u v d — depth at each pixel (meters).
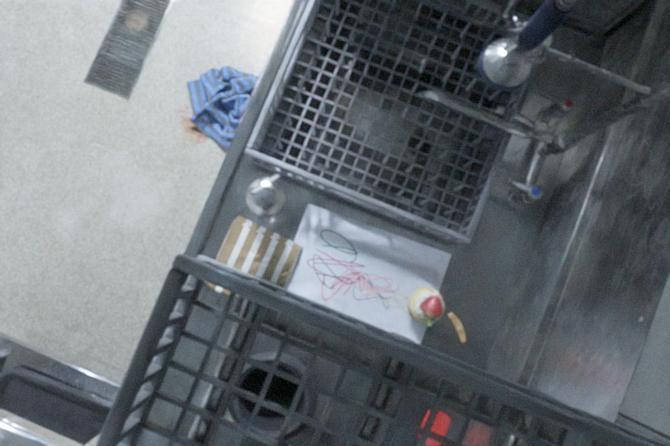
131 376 0.421
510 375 1.074
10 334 2.129
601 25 1.245
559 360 0.951
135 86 2.200
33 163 2.179
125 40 2.215
